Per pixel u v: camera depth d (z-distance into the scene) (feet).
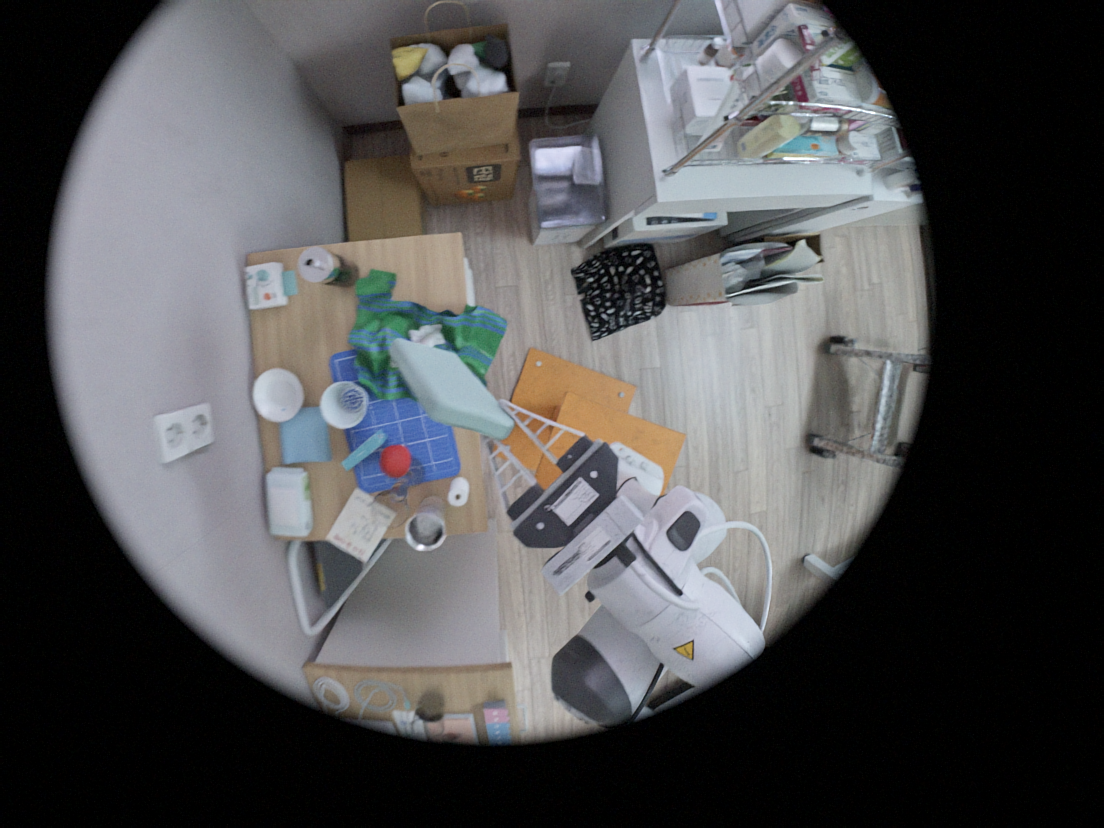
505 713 2.379
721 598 0.959
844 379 4.989
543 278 5.045
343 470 2.563
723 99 2.172
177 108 1.976
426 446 2.560
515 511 1.182
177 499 1.757
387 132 5.130
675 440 3.172
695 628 0.901
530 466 4.895
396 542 4.462
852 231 5.087
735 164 2.595
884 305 5.039
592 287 5.008
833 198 2.934
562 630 4.828
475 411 1.195
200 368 2.089
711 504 2.001
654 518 1.144
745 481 4.925
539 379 4.945
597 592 1.018
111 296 1.520
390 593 3.507
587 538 0.950
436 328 2.567
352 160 4.614
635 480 2.674
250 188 2.752
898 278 5.058
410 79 2.895
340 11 2.952
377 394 2.522
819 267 5.061
